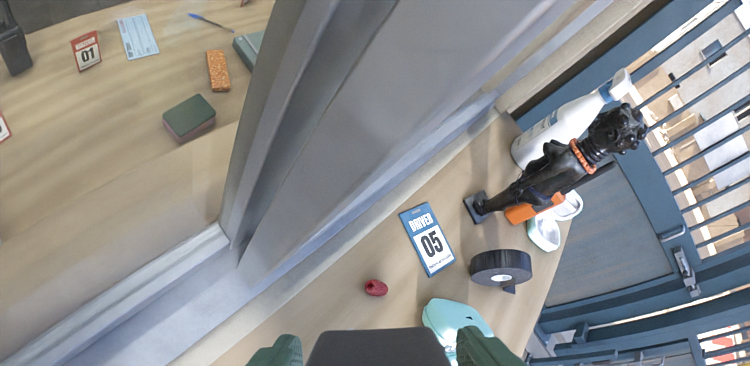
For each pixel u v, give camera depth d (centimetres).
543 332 189.6
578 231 151.5
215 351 24.3
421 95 6.8
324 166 10.4
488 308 41.8
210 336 24.7
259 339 26.8
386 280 36.1
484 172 54.6
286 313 29.1
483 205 46.9
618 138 29.0
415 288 37.5
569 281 167.3
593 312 157.3
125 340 20.2
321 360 6.1
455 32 5.6
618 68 103.7
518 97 62.5
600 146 31.7
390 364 5.8
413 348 6.5
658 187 112.3
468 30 5.4
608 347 144.7
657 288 129.1
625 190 125.6
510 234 51.1
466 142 55.5
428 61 6.3
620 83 43.6
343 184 10.2
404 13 6.1
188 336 23.1
